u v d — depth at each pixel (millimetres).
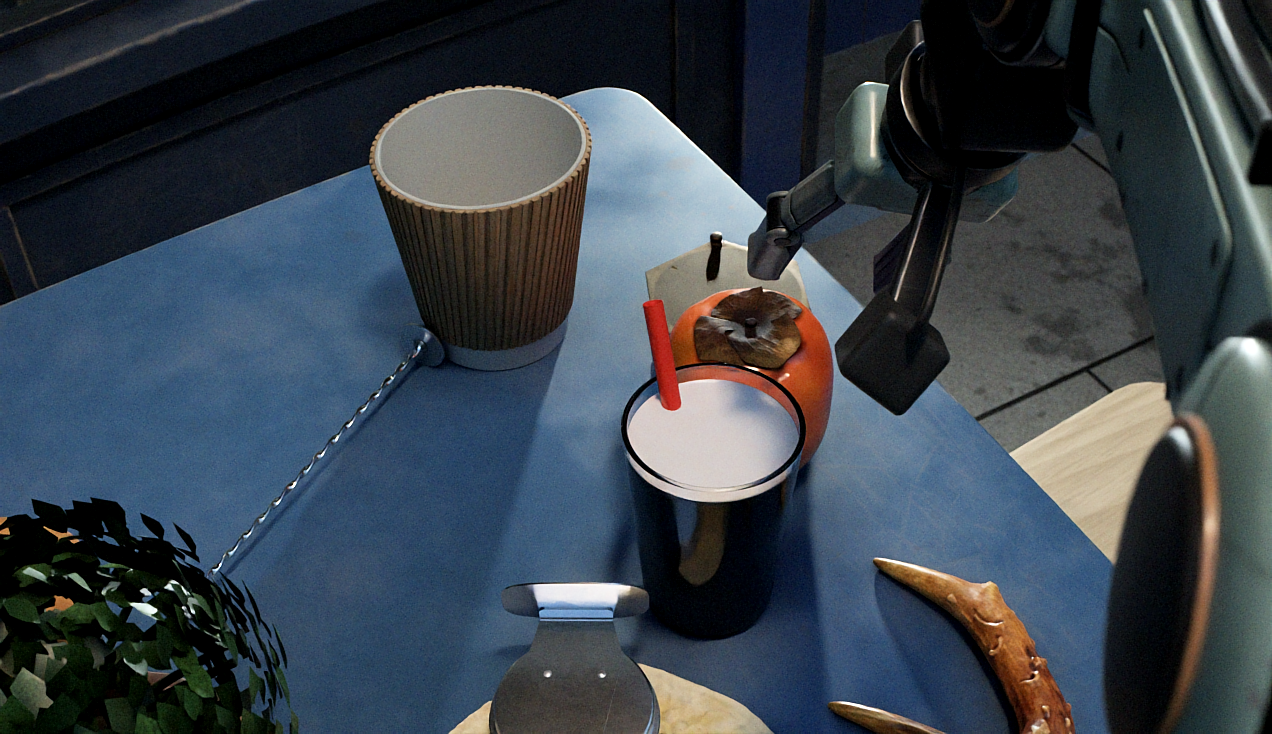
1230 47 226
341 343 810
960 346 1811
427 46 1531
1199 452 161
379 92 1547
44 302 859
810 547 700
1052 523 693
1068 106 339
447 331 768
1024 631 641
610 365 779
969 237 1923
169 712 448
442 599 705
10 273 1497
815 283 800
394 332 810
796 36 1706
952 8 399
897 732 627
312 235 865
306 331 818
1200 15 253
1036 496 703
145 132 1452
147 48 1347
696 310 685
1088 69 322
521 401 771
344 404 783
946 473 717
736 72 1730
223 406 792
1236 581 150
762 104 1761
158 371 813
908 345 425
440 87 1575
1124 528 186
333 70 1495
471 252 709
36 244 1494
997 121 406
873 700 650
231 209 1571
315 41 1469
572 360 784
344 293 833
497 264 717
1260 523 148
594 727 634
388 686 680
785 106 1779
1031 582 676
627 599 641
